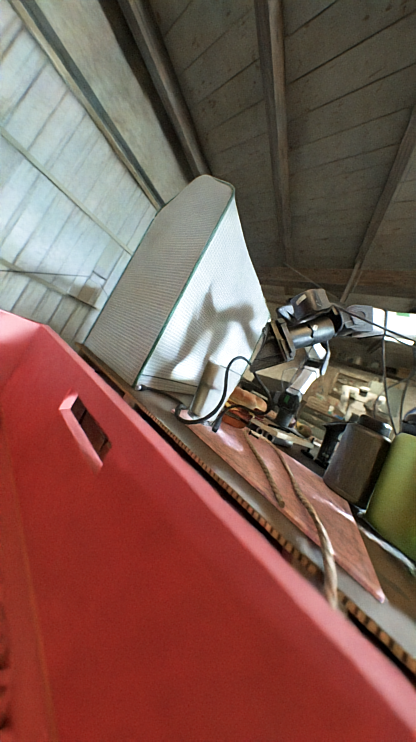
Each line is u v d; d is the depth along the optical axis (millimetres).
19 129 1010
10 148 1007
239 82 1174
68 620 102
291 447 503
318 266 2289
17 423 223
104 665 85
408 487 237
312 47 950
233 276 511
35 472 168
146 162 1513
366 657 55
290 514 183
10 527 146
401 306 2286
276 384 2766
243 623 66
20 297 1224
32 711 87
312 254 2160
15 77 947
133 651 81
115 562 99
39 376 237
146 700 73
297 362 4161
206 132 1506
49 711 90
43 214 1190
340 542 176
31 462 177
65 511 131
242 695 61
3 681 91
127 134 1350
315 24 891
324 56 958
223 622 69
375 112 1047
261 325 864
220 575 74
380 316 340
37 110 1035
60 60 1022
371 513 260
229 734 60
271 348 358
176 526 89
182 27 1074
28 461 180
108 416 142
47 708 90
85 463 138
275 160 1341
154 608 83
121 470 118
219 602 72
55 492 144
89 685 86
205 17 1009
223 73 1169
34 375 246
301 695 55
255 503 180
